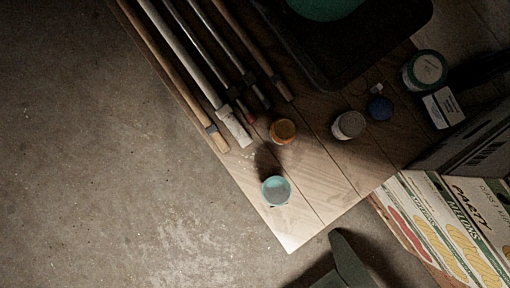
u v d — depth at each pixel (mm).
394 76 1095
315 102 1086
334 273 1449
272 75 1055
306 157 1080
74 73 1847
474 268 1100
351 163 1082
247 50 1087
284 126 969
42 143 1830
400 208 1402
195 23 1085
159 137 1846
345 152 1083
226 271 1831
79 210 1823
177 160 1845
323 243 1849
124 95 1849
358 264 1364
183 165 1844
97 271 1815
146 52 1078
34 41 1847
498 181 687
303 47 893
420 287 1853
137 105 1849
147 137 1845
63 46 1850
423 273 1856
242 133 1034
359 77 1092
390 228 1797
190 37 1056
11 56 1842
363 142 1085
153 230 1829
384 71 1095
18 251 1808
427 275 1856
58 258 1812
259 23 1090
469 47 1119
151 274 1821
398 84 1094
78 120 1839
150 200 1834
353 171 1082
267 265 1837
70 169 1829
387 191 1412
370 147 1085
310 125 1083
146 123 1847
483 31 1031
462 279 1296
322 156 1081
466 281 1271
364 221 1858
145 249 1824
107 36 1858
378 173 1083
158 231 1829
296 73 1088
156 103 1852
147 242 1826
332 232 1822
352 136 978
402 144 1089
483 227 869
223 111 1030
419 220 1287
